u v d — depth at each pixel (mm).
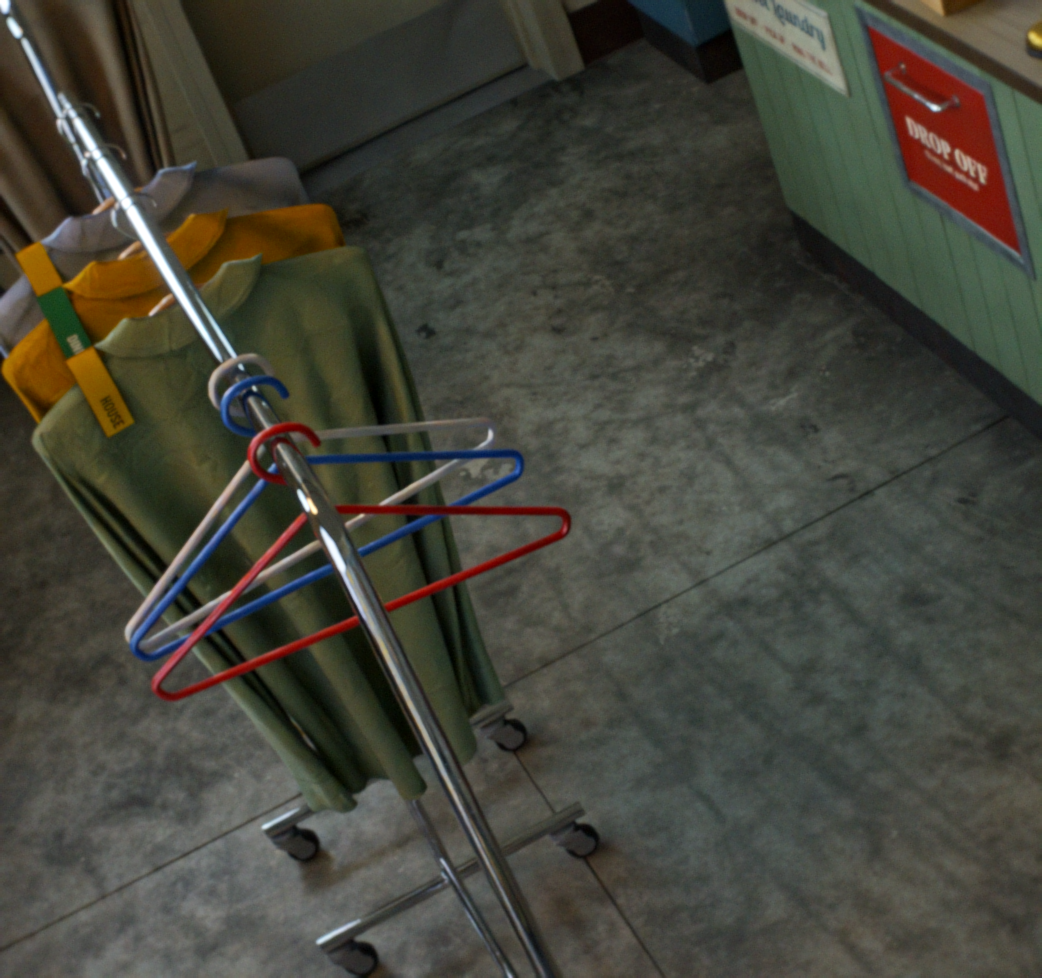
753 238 5020
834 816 3575
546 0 5819
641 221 5232
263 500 2603
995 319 4053
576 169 5530
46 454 2465
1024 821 3435
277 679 2709
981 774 3543
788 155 4685
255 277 2488
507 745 3918
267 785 4072
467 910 3458
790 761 3704
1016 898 3320
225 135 5661
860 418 4377
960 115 3735
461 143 5837
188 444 2528
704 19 5518
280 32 5760
